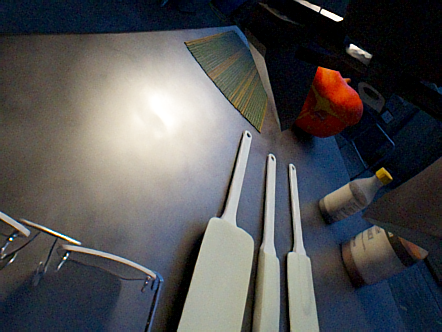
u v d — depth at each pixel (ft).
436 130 9.475
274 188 0.520
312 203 0.572
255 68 1.689
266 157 0.726
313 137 1.431
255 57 0.297
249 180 0.505
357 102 1.263
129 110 0.369
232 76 1.177
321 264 0.234
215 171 0.440
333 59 0.266
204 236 0.175
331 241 0.358
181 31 1.027
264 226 0.309
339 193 0.589
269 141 0.881
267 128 0.994
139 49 0.601
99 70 0.358
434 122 9.660
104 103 0.304
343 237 0.404
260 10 0.318
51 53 0.225
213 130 0.628
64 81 0.225
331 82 1.352
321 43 0.226
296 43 0.291
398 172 8.574
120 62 0.464
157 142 0.367
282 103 0.304
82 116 0.218
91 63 0.343
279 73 0.283
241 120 0.858
